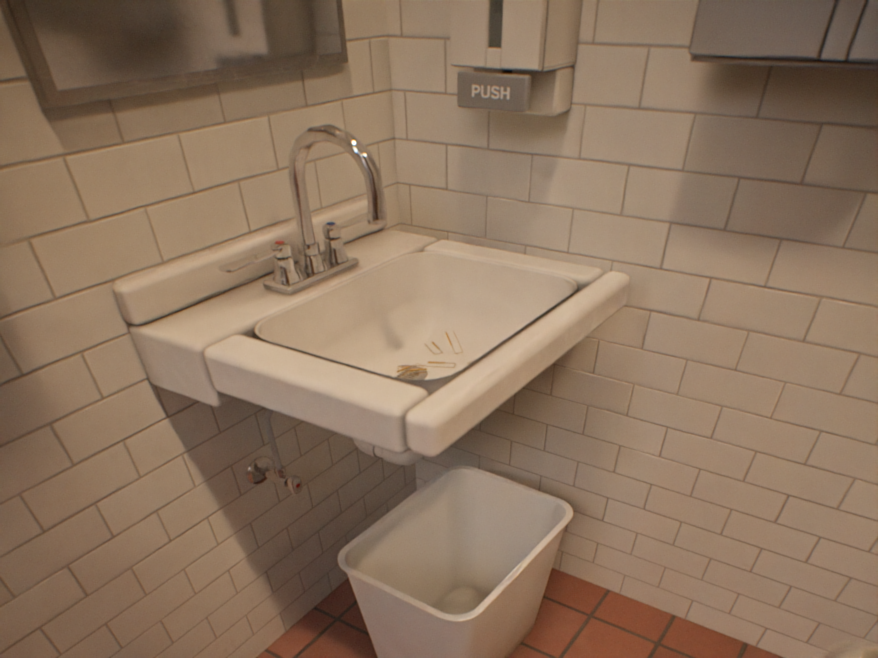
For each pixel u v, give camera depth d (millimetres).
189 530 1096
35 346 771
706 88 838
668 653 1406
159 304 844
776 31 682
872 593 1179
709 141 873
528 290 1007
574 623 1474
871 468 1036
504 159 1033
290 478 1125
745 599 1347
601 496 1376
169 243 854
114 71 703
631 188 961
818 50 674
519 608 1261
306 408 755
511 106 874
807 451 1075
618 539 1430
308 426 1236
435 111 1043
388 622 1175
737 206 904
